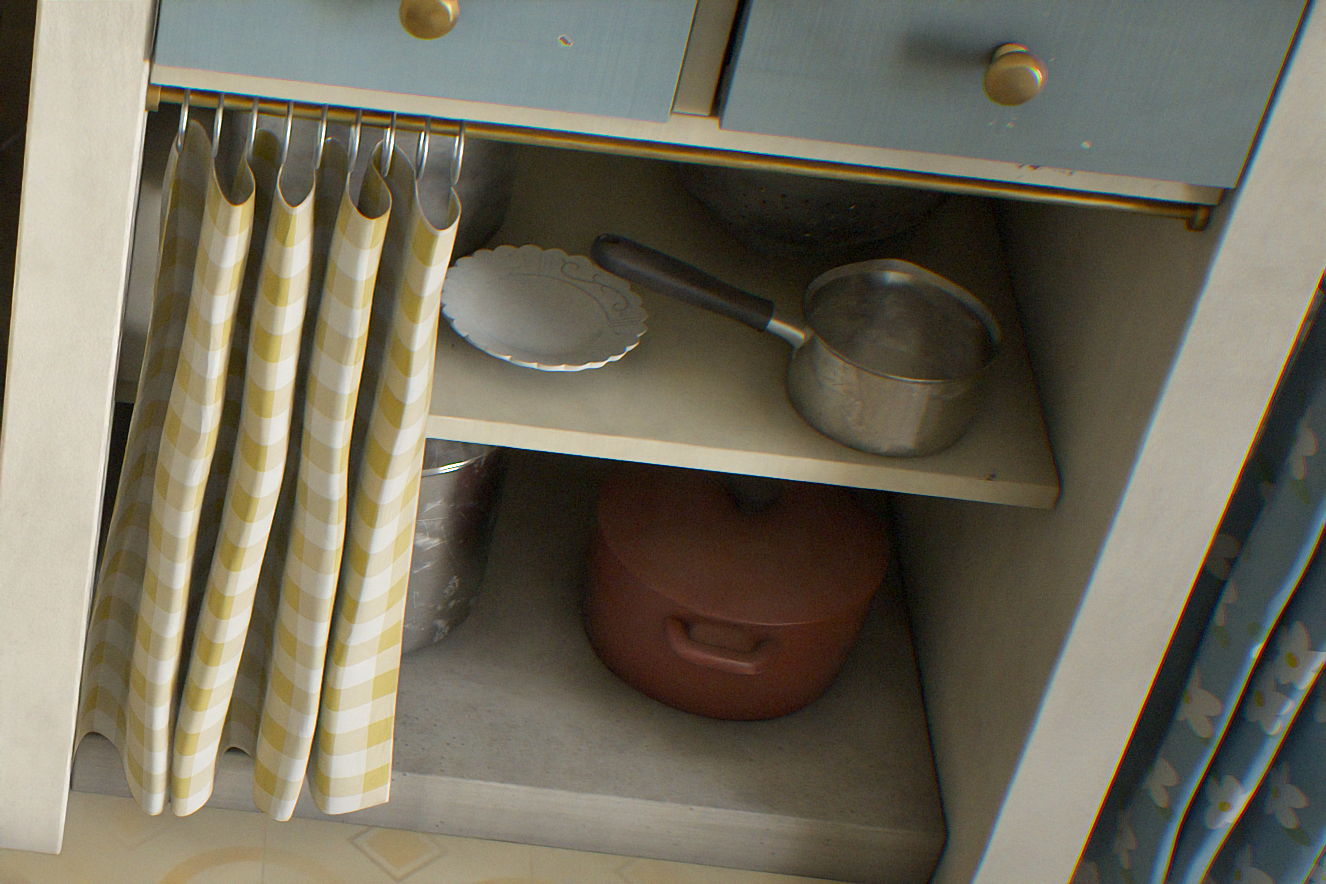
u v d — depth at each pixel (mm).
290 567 2164
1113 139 1876
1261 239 1917
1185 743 2178
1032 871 2279
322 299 2019
